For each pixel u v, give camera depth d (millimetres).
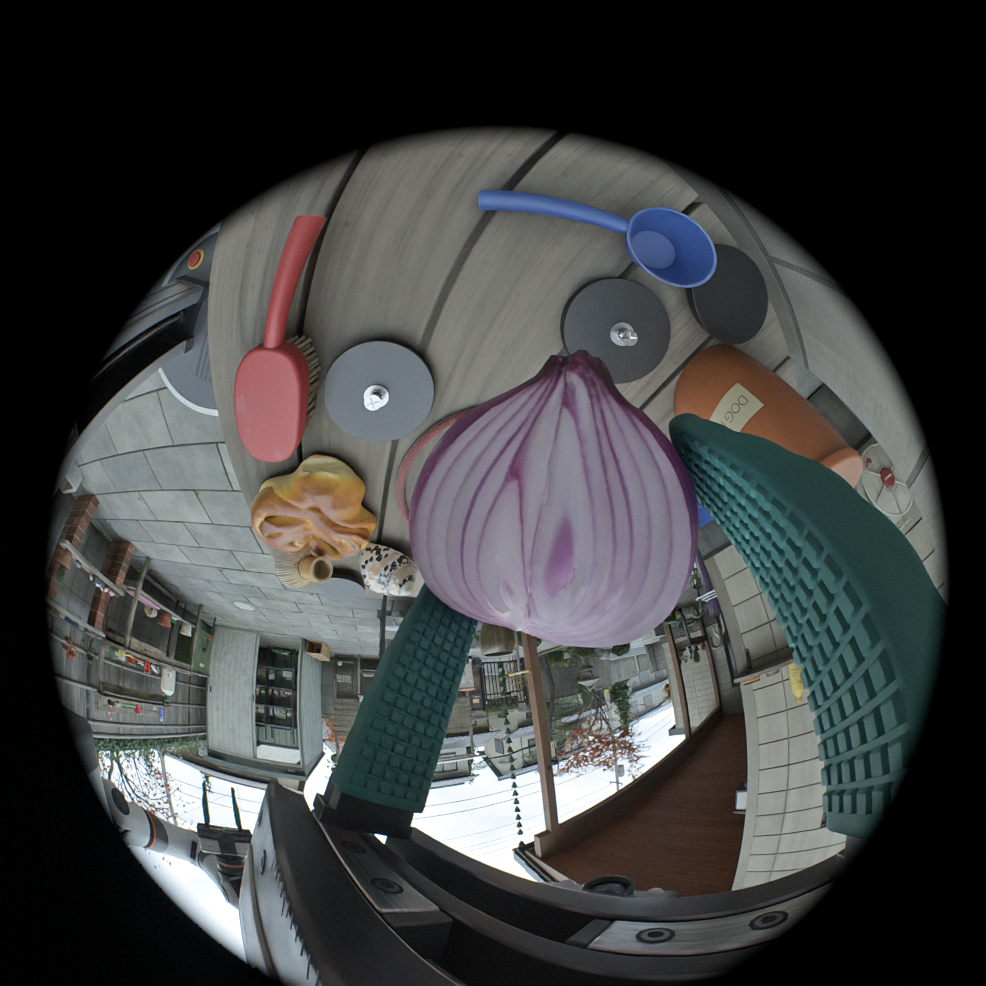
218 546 998
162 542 712
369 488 236
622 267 63
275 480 176
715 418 118
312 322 78
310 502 183
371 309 86
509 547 61
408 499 262
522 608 82
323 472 177
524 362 142
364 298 77
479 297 93
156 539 658
